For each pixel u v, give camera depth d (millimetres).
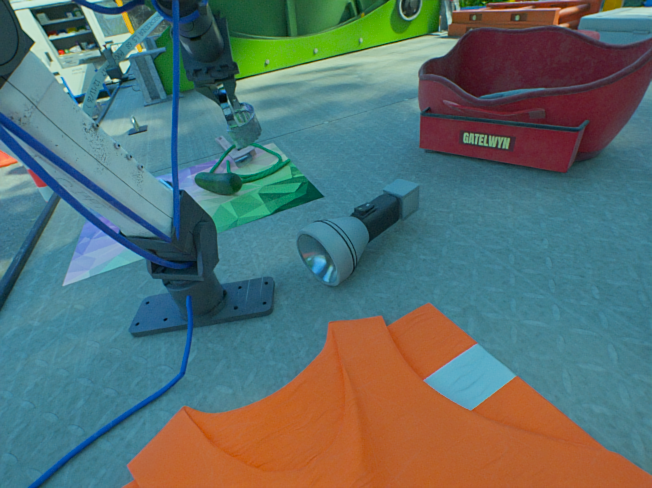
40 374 429
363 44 2044
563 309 392
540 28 726
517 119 632
